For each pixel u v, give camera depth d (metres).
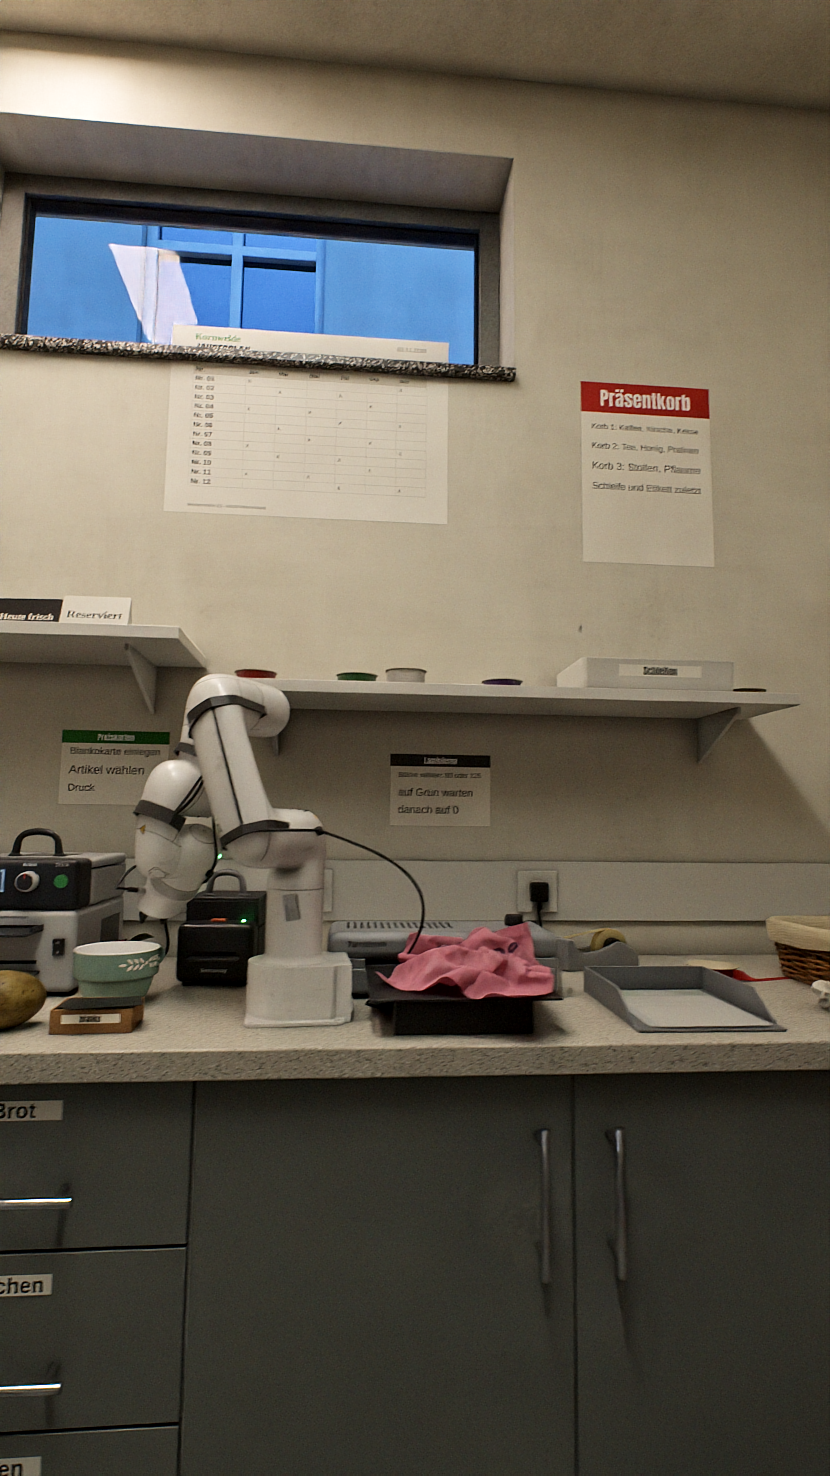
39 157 1.811
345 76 1.782
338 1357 0.915
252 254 5.238
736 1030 1.015
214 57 1.757
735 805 1.671
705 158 1.844
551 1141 0.965
